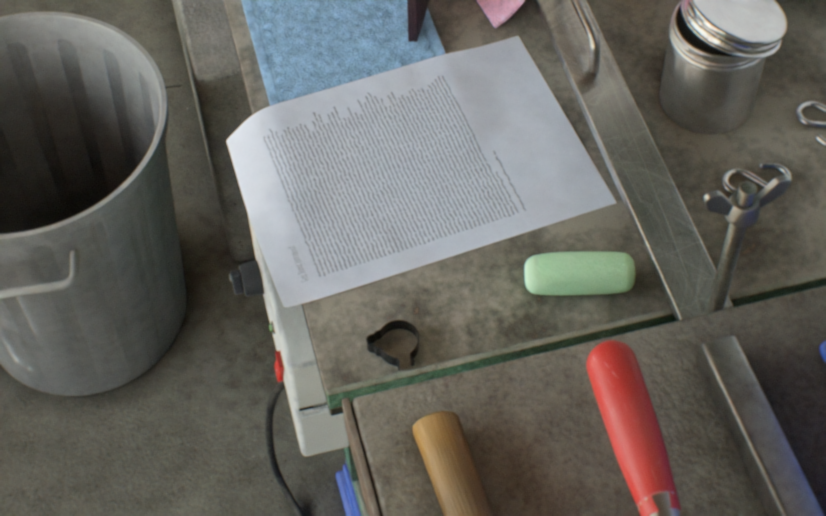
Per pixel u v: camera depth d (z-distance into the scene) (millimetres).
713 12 1206
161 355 1993
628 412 885
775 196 1000
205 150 2226
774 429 931
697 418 966
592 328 1138
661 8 1378
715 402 971
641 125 1247
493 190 1253
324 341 1168
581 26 1321
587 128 1291
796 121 1285
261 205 1261
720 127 1272
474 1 1394
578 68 1290
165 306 1930
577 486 940
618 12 1377
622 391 892
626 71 1331
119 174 2035
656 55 1341
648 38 1355
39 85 1917
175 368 1990
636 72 1329
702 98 1245
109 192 2074
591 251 1210
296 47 1362
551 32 1320
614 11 1378
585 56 1299
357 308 1185
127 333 1885
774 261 1195
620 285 1162
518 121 1299
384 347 1162
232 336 2018
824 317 1010
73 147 2009
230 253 2087
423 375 1123
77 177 2055
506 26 1372
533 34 1364
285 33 1374
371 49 1356
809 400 970
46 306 1763
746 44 1194
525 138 1286
